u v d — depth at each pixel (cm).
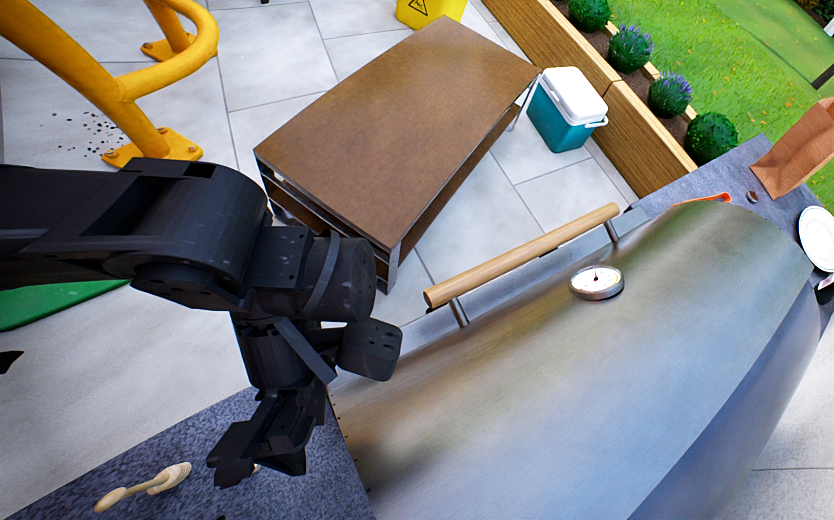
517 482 30.1
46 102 129.3
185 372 100.3
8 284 16.8
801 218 127.2
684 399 40.6
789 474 58.7
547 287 59.0
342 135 128.9
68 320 98.7
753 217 71.8
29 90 130.1
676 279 55.6
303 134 122.2
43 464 85.9
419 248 162.7
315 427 46.4
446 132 149.1
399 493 27.4
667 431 37.4
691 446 39.3
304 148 119.5
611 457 33.9
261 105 167.4
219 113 154.6
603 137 244.3
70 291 100.2
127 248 15.2
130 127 114.4
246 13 195.8
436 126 148.9
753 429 46.0
